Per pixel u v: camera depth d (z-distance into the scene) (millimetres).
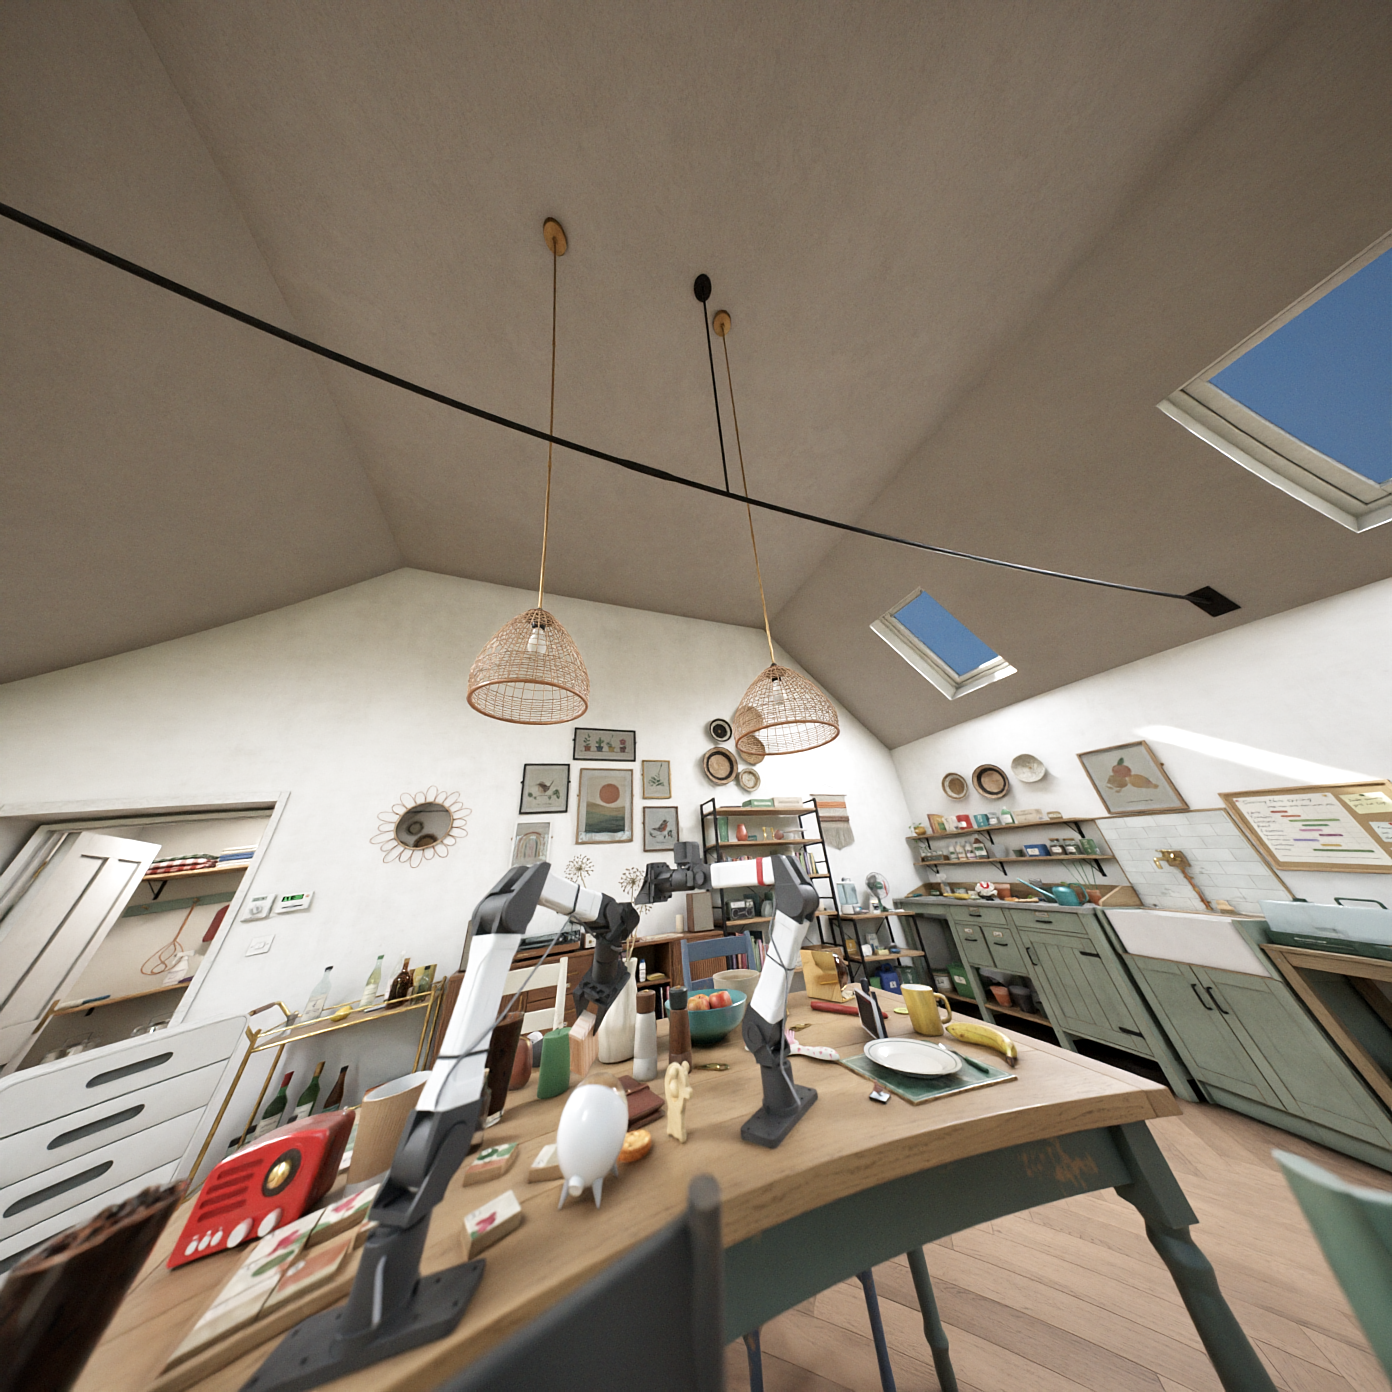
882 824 5084
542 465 3375
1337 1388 1580
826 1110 872
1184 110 2390
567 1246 642
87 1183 2087
